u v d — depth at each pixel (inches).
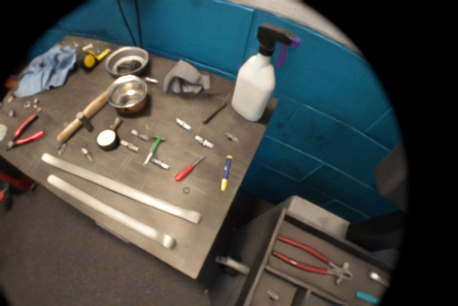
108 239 52.63
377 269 18.05
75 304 47.02
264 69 16.35
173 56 26.70
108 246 52.02
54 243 52.20
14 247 51.61
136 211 18.99
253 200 55.87
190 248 17.83
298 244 18.69
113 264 50.50
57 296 47.55
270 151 35.34
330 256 18.75
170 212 18.61
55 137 21.99
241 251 33.94
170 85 23.67
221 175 20.15
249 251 28.82
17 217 54.64
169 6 19.85
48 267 50.01
